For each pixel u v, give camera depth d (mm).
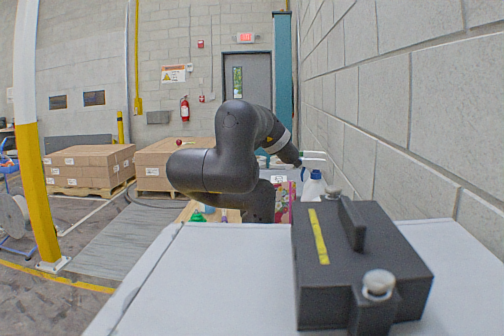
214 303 190
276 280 217
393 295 137
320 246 196
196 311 181
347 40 1032
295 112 4563
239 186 515
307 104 2675
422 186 486
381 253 181
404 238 197
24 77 1771
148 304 185
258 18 5414
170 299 192
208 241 280
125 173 4370
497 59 258
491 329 127
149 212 3283
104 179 3896
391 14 582
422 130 488
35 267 2052
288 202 1113
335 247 193
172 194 3636
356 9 867
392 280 136
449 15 349
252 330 165
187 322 170
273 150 756
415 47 496
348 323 157
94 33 5651
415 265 162
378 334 138
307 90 2615
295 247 218
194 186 537
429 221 299
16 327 1320
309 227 225
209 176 518
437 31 395
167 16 5504
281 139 745
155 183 3621
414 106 518
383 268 163
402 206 576
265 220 710
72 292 1847
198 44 5546
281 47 3597
